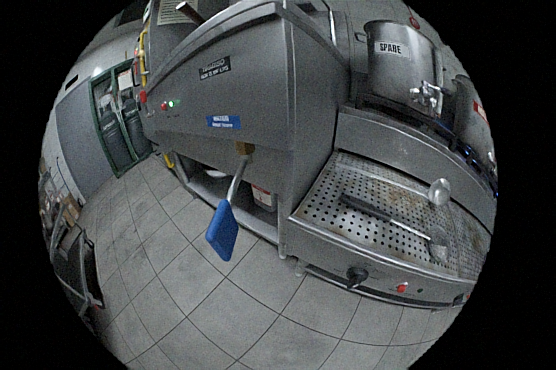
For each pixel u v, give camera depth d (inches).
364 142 15.22
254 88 6.38
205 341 11.99
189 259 24.80
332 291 18.73
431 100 4.41
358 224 9.18
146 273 20.48
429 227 7.04
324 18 13.27
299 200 12.90
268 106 6.65
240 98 7.24
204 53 6.15
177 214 34.66
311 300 18.15
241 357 10.27
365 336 9.99
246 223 24.62
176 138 24.42
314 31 5.29
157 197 40.73
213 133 10.63
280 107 6.33
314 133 10.49
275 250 26.43
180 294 18.59
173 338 10.72
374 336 9.17
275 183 14.95
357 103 12.99
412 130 10.00
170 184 46.00
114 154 52.19
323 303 17.34
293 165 9.02
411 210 9.06
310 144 10.45
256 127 7.92
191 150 22.81
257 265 24.18
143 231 29.57
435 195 8.92
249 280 21.91
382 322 10.81
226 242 8.01
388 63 8.32
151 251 25.17
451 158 6.71
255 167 15.35
